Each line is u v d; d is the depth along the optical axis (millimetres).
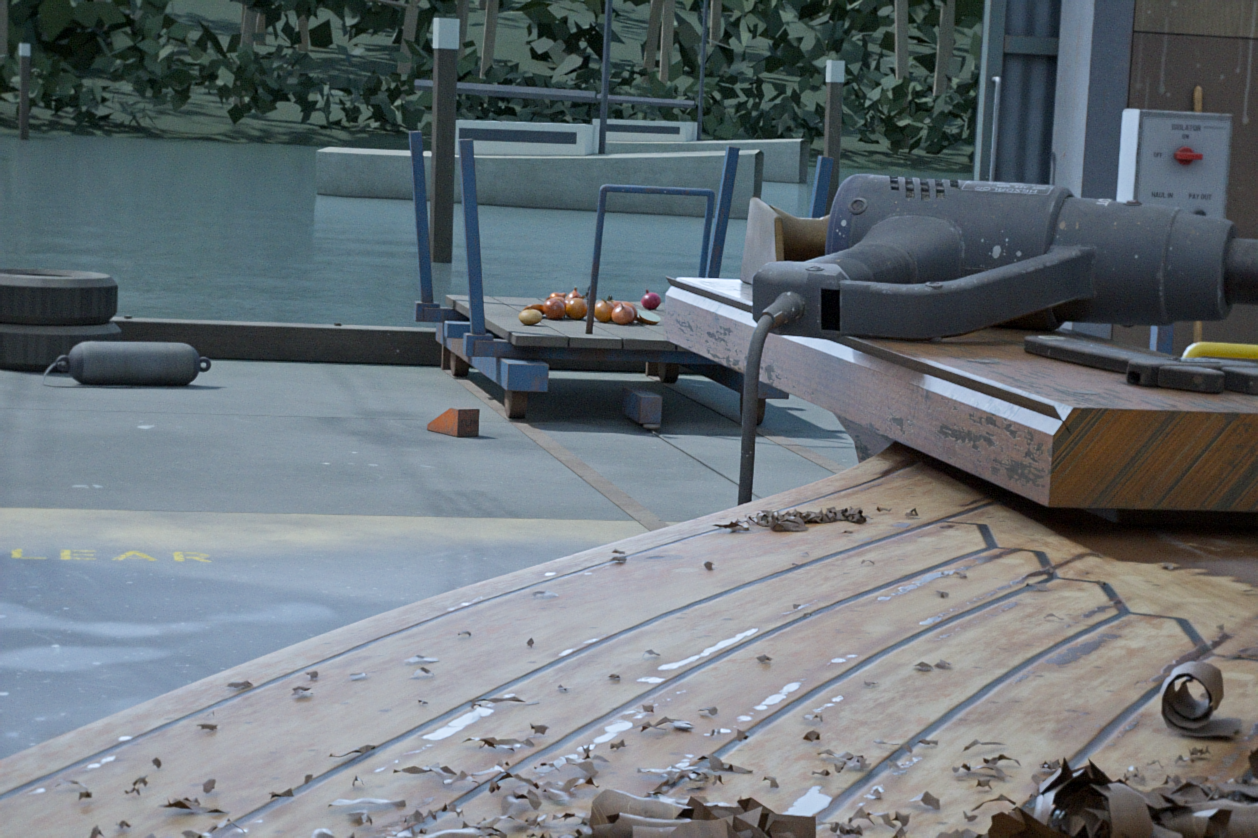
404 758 812
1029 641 973
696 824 654
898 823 734
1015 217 1610
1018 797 761
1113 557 1155
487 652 965
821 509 1256
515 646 974
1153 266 1582
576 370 12420
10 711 5217
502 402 10919
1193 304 1586
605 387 11741
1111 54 7850
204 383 11093
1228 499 1217
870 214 1641
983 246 1611
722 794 764
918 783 775
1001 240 1608
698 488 8765
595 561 1159
